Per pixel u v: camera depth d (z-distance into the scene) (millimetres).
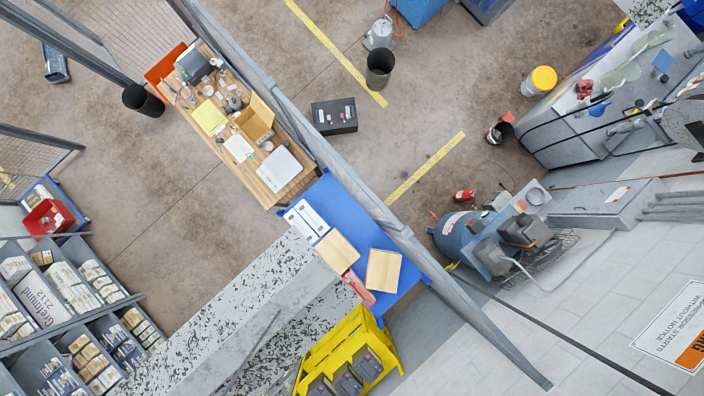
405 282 2225
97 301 3090
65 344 2731
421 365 2463
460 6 3866
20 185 3759
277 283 801
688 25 3192
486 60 3834
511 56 3836
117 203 3749
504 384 1719
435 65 3830
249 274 833
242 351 749
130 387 815
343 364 2714
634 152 2573
